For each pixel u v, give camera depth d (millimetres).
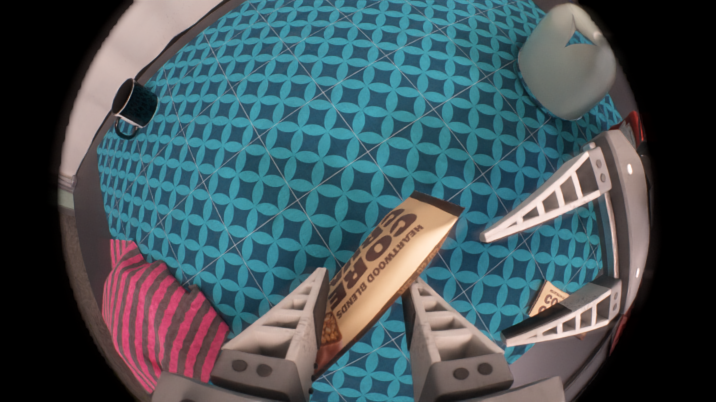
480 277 376
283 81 440
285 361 69
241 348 75
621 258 95
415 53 428
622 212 92
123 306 314
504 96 407
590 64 223
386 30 438
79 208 470
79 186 480
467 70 417
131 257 395
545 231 374
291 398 61
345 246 398
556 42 259
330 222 404
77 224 466
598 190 99
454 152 402
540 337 105
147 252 426
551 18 248
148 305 332
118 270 351
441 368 65
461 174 397
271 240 408
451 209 117
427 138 408
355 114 422
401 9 443
